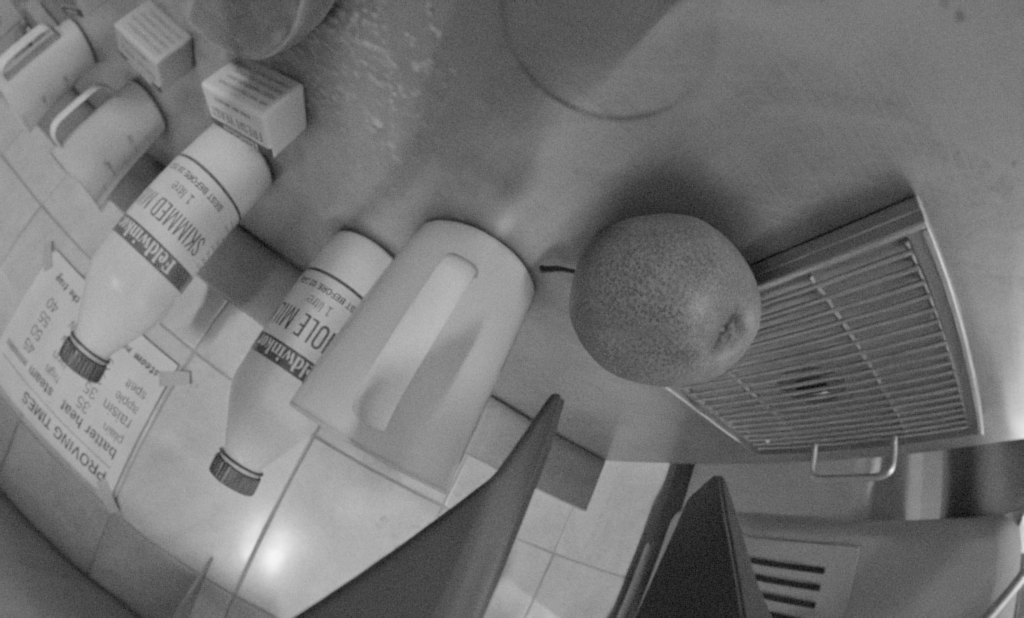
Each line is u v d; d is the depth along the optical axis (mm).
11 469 209
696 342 136
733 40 103
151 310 217
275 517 409
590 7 114
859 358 182
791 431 274
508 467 64
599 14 115
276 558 394
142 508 318
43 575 169
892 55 77
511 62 145
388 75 171
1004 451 238
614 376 354
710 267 134
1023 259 91
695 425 373
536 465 67
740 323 144
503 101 164
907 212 109
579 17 118
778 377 227
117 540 285
